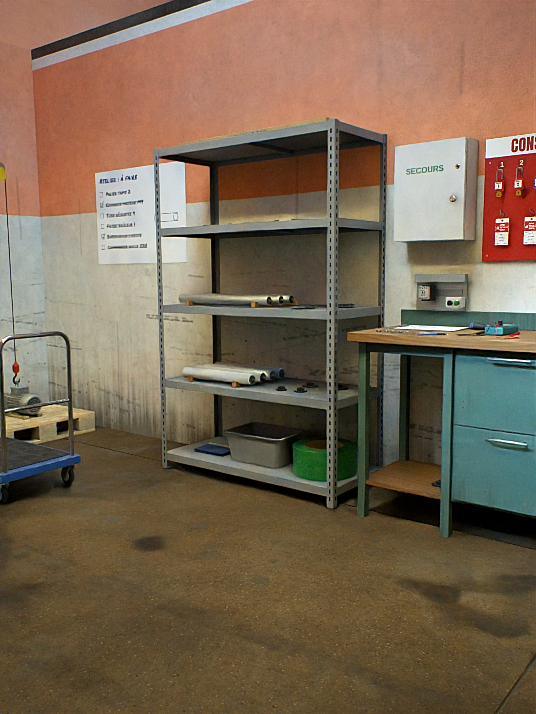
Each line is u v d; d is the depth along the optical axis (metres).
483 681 1.960
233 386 3.736
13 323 4.905
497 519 3.217
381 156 3.550
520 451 2.764
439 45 3.312
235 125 4.127
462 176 3.152
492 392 2.809
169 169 4.497
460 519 3.219
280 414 4.142
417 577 2.617
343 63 3.638
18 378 5.373
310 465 3.484
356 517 3.253
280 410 4.138
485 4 3.162
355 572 2.663
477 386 2.845
